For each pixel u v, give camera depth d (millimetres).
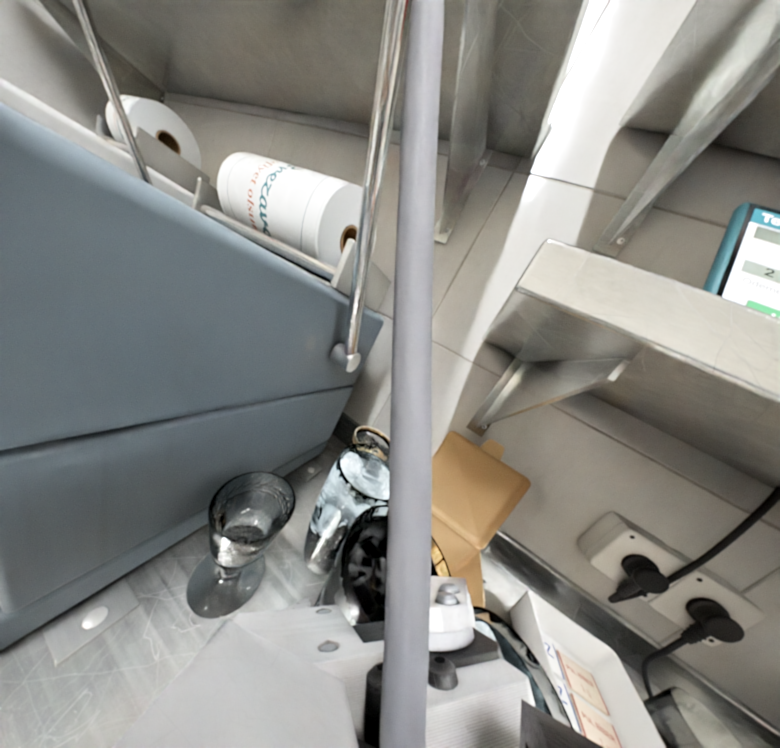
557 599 333
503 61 218
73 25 463
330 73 324
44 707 107
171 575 177
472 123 255
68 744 102
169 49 435
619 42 259
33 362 74
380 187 135
